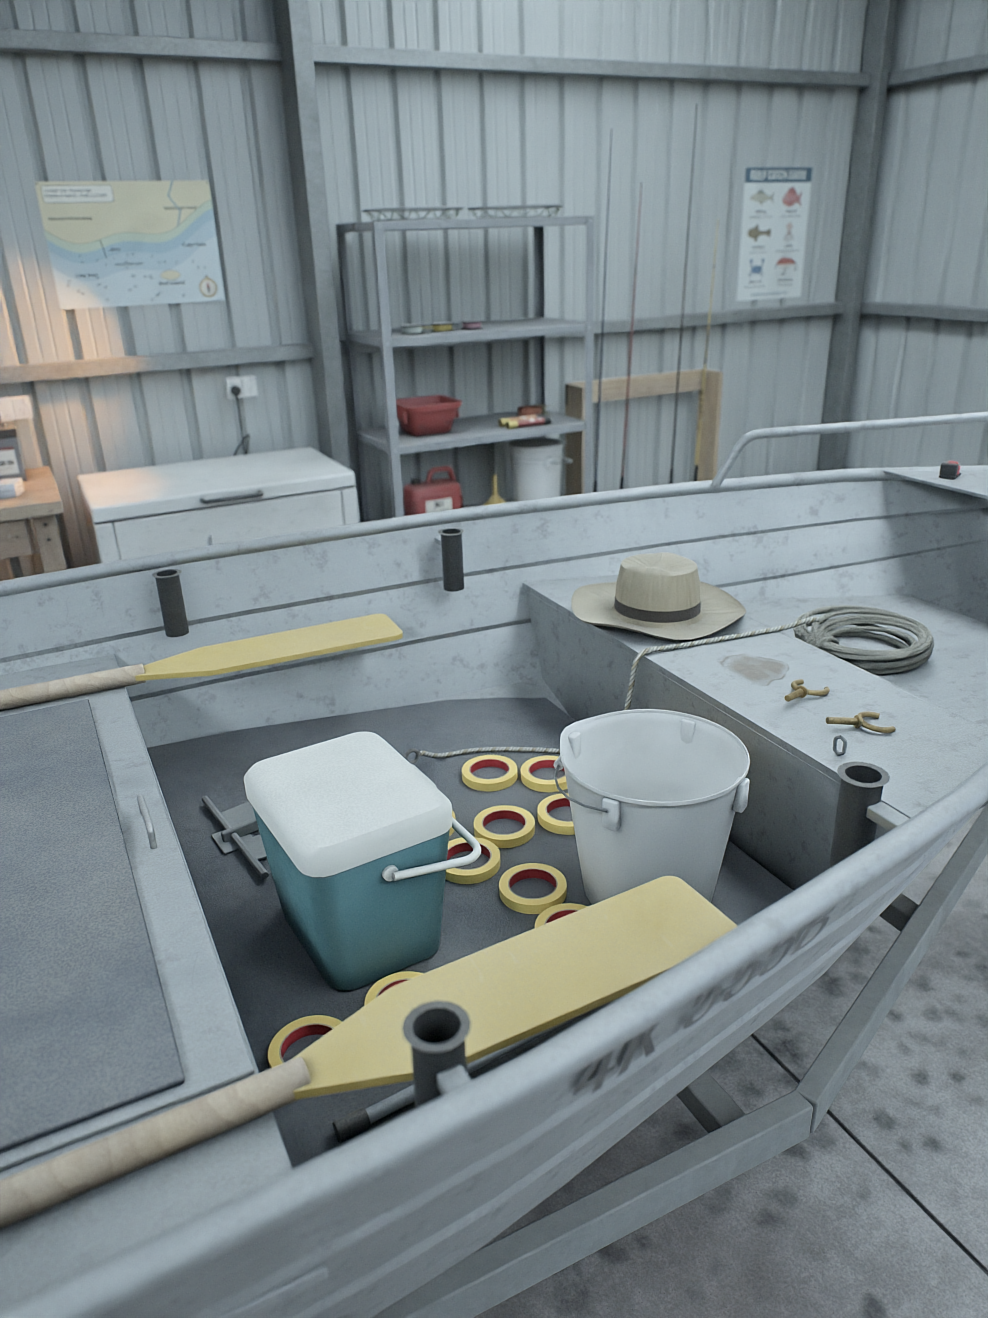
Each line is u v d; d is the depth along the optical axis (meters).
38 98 3.242
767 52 4.395
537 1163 0.959
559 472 4.233
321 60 3.523
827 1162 1.831
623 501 2.273
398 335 3.671
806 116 4.607
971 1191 1.768
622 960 1.091
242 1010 1.335
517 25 3.883
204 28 3.384
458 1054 0.814
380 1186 0.754
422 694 2.203
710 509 2.293
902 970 1.741
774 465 5.299
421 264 4.025
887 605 2.221
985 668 1.895
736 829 1.677
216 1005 1.069
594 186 4.275
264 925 1.500
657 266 4.531
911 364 4.905
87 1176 0.856
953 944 2.371
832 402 5.245
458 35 3.771
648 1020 0.807
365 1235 0.796
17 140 3.257
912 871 1.169
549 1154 0.965
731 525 2.293
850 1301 1.594
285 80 3.492
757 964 0.957
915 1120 1.911
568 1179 1.101
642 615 1.950
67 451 3.668
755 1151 1.444
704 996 0.910
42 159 3.319
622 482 4.642
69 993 1.080
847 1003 2.202
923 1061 2.044
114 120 3.360
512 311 4.283
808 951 1.111
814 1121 1.498
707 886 1.456
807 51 4.491
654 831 1.356
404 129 3.804
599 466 4.783
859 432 5.297
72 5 3.208
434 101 3.842
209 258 3.650
